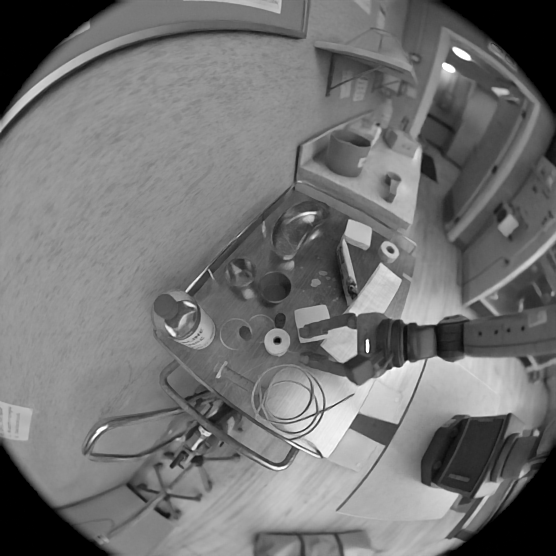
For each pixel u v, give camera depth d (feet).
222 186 1.260
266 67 0.774
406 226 1.701
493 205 3.566
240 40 0.495
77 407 0.739
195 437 1.182
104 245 0.708
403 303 1.454
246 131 1.093
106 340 0.939
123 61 0.228
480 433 0.586
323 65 1.092
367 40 0.645
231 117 0.913
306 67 0.992
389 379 3.663
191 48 0.388
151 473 2.324
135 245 0.893
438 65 1.664
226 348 1.255
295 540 1.479
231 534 1.678
